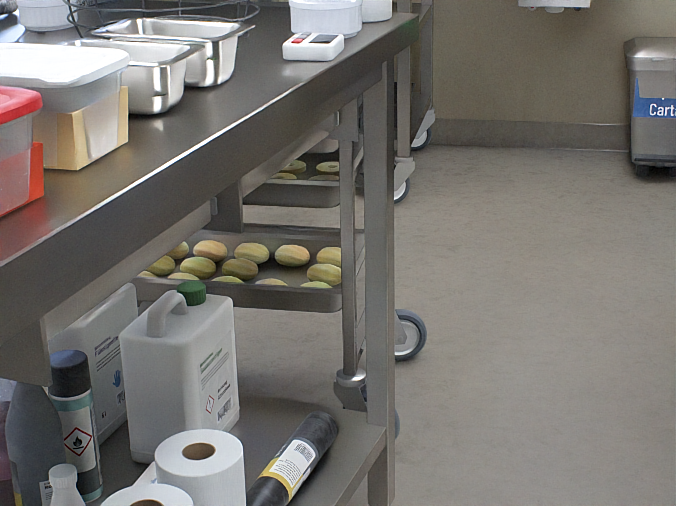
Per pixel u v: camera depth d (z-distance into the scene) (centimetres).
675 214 349.6
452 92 413.9
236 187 142.5
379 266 188.5
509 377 256.4
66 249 95.2
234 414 199.3
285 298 227.8
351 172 210.5
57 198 100.9
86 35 167.7
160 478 149.7
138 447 188.6
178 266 252.2
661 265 313.3
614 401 245.5
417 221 348.7
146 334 181.2
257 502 169.1
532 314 286.4
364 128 180.6
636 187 373.4
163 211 117.2
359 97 229.2
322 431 188.6
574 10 394.9
